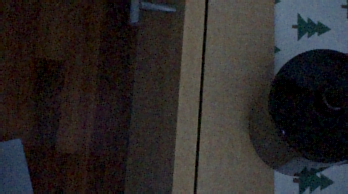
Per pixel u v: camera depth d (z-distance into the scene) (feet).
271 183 2.010
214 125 2.031
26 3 5.151
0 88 4.976
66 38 5.122
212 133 2.025
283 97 1.775
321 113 1.760
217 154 2.012
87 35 5.146
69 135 4.952
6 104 4.953
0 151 4.829
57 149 4.918
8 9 5.124
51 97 5.003
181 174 1.990
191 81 2.060
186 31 2.096
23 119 4.942
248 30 2.116
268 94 1.811
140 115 3.709
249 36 2.111
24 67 5.033
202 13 2.116
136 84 4.418
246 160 2.017
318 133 1.758
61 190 4.853
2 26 5.088
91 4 5.208
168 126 2.240
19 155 4.837
